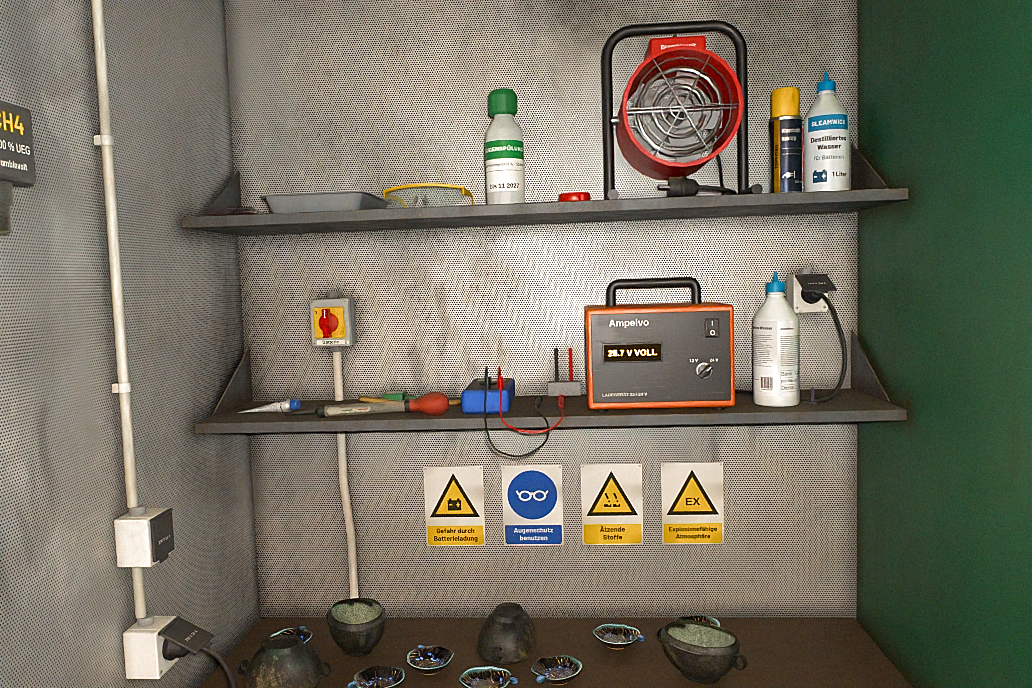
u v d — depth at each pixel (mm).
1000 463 1094
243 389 1687
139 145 1323
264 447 1744
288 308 1715
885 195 1345
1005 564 1087
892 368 1455
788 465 1661
